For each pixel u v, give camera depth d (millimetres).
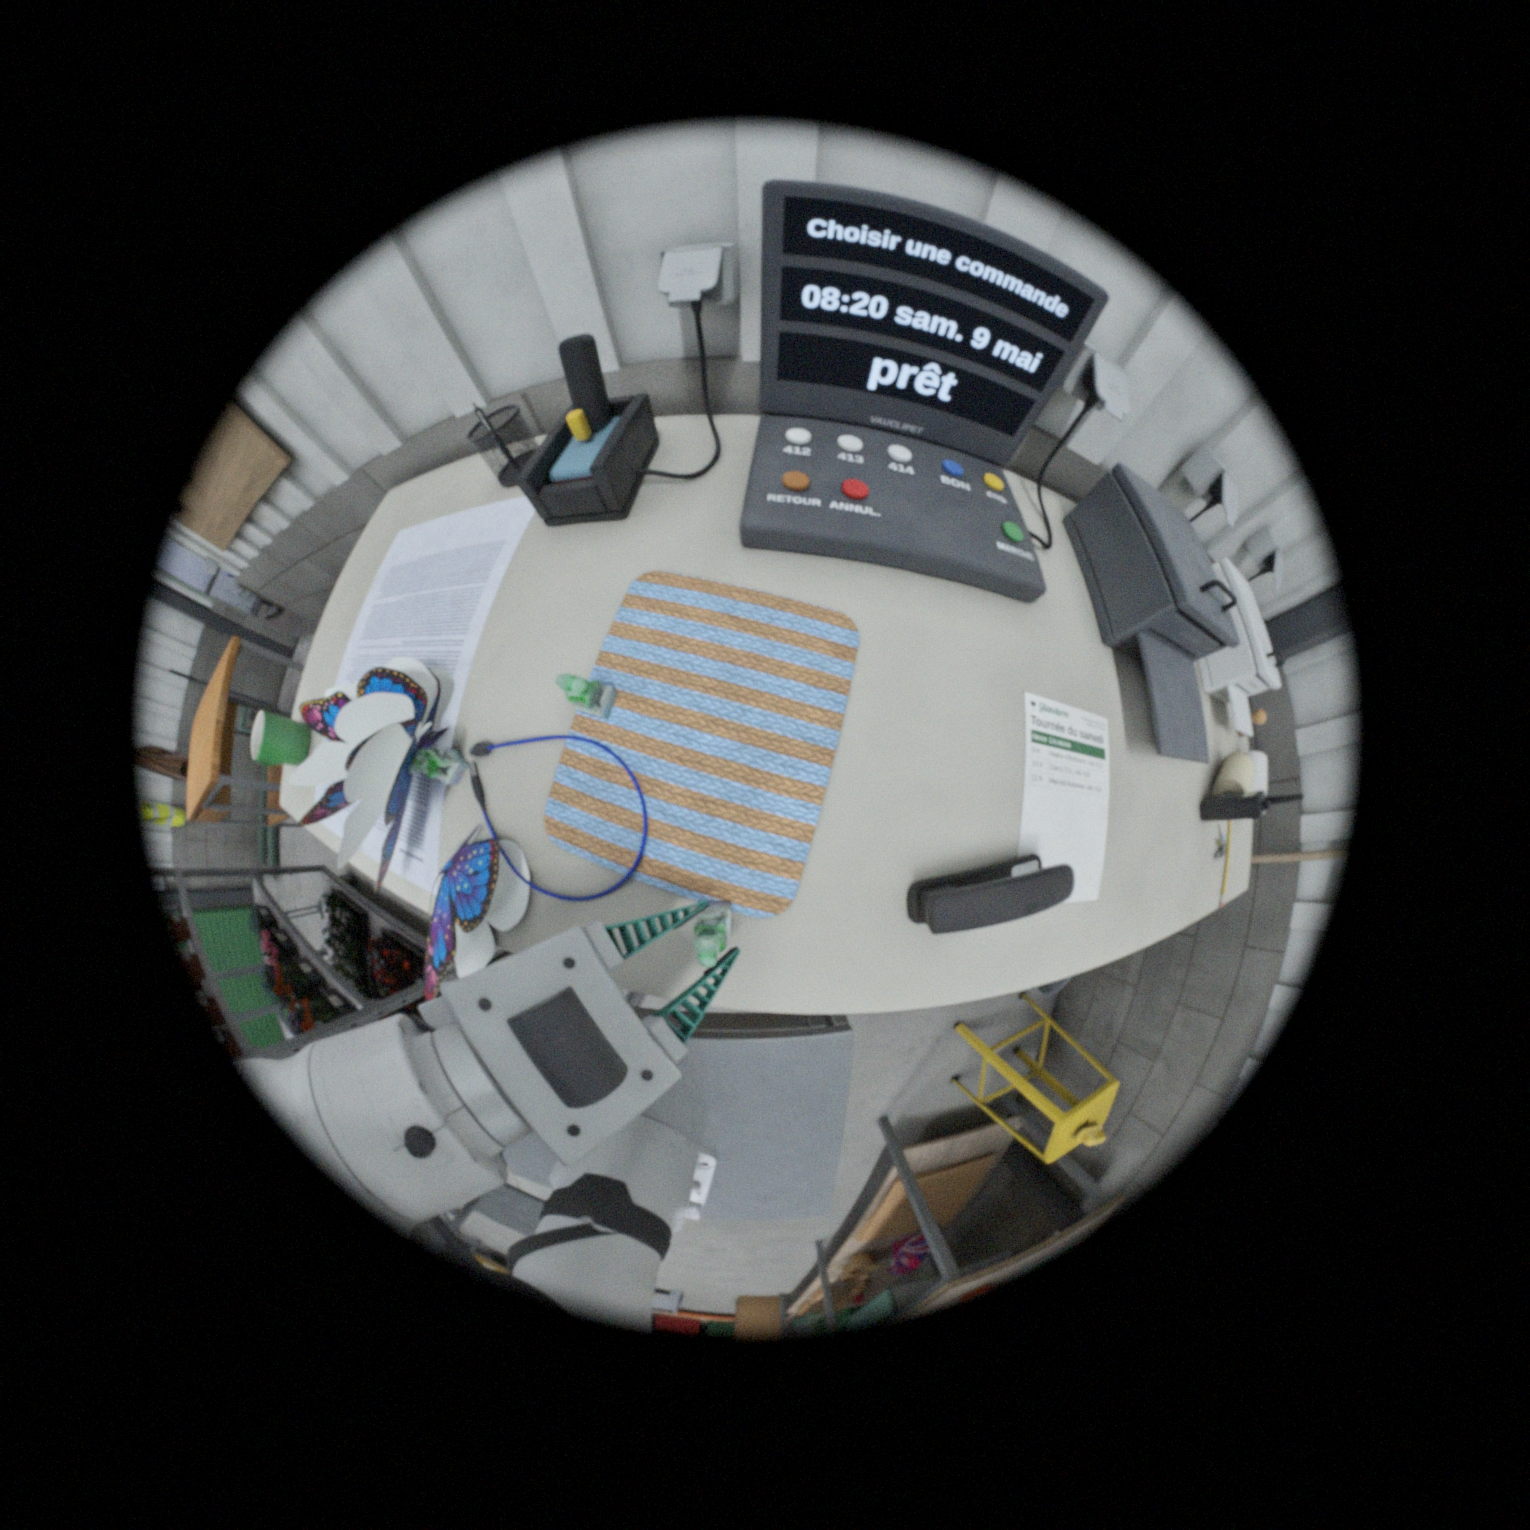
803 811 262
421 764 224
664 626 296
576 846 258
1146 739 268
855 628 293
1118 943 219
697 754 273
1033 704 279
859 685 285
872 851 257
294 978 308
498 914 243
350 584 345
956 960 234
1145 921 220
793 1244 569
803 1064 231
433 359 194
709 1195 179
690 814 263
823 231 92
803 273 139
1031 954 229
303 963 389
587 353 197
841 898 250
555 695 288
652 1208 109
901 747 274
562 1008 103
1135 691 281
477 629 306
